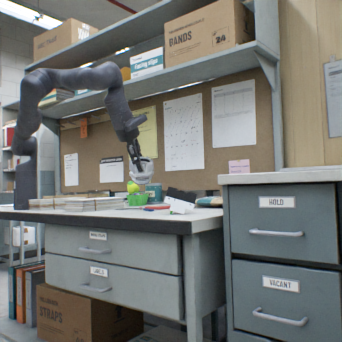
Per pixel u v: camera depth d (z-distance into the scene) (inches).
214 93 62.04
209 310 37.81
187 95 65.93
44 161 194.63
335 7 50.39
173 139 67.85
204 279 37.40
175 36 56.96
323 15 51.44
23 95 47.59
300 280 30.29
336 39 50.23
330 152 50.48
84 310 58.97
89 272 43.75
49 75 47.20
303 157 52.94
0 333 70.19
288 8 54.84
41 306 66.67
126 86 64.94
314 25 52.24
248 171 57.51
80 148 87.13
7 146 165.97
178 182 66.95
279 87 54.53
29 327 72.46
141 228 36.72
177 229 33.62
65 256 47.22
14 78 183.68
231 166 59.58
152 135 71.44
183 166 66.14
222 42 51.23
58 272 48.14
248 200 33.59
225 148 60.43
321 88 51.44
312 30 52.41
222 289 40.16
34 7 143.06
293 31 54.26
